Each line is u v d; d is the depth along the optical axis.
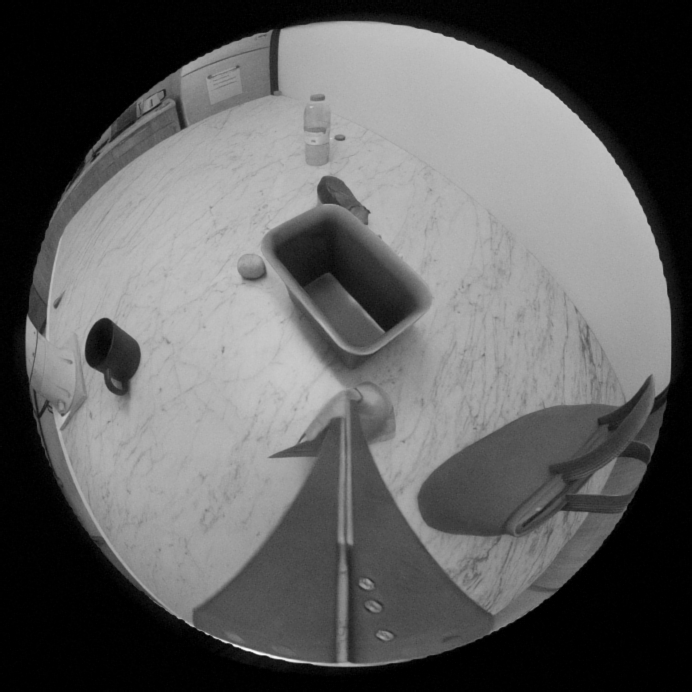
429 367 0.439
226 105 1.118
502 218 0.573
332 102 0.719
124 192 0.595
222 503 0.342
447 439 0.399
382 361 0.438
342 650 0.228
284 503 0.352
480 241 0.551
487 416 0.414
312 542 0.062
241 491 0.353
